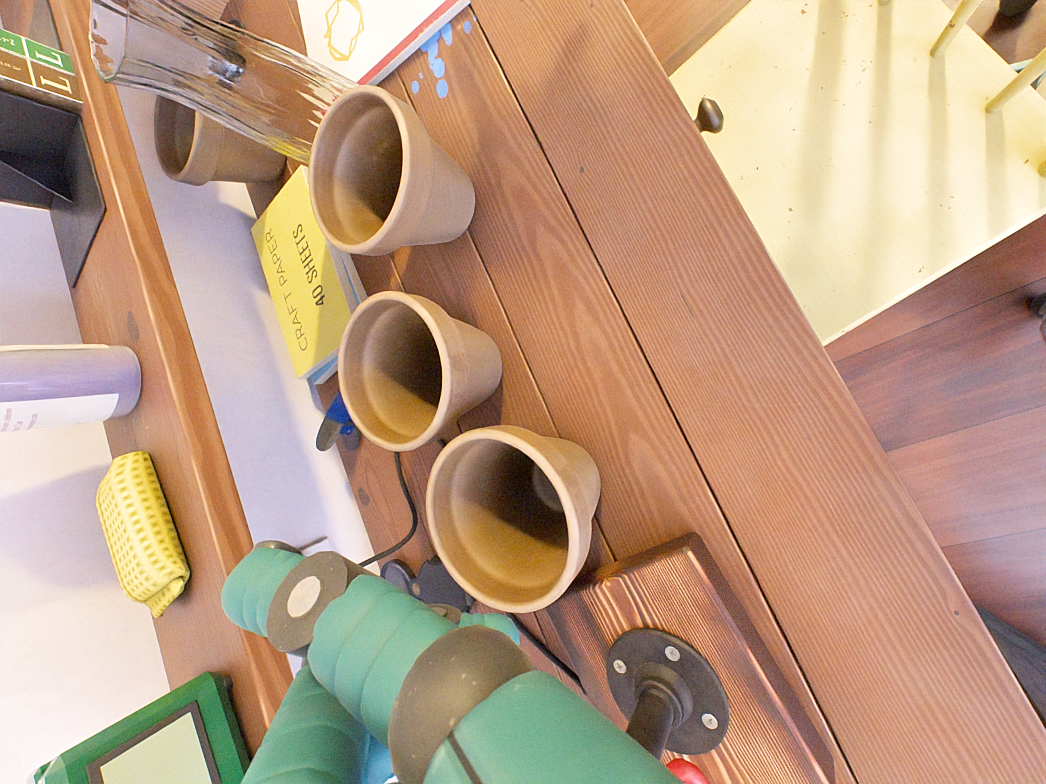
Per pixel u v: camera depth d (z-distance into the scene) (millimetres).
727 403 279
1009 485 738
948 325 764
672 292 292
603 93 307
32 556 313
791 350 258
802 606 266
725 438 282
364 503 487
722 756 264
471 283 384
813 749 244
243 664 252
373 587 63
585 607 307
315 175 335
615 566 310
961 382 760
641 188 298
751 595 281
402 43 394
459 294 392
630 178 301
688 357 290
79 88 325
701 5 932
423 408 360
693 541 278
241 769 240
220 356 474
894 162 448
